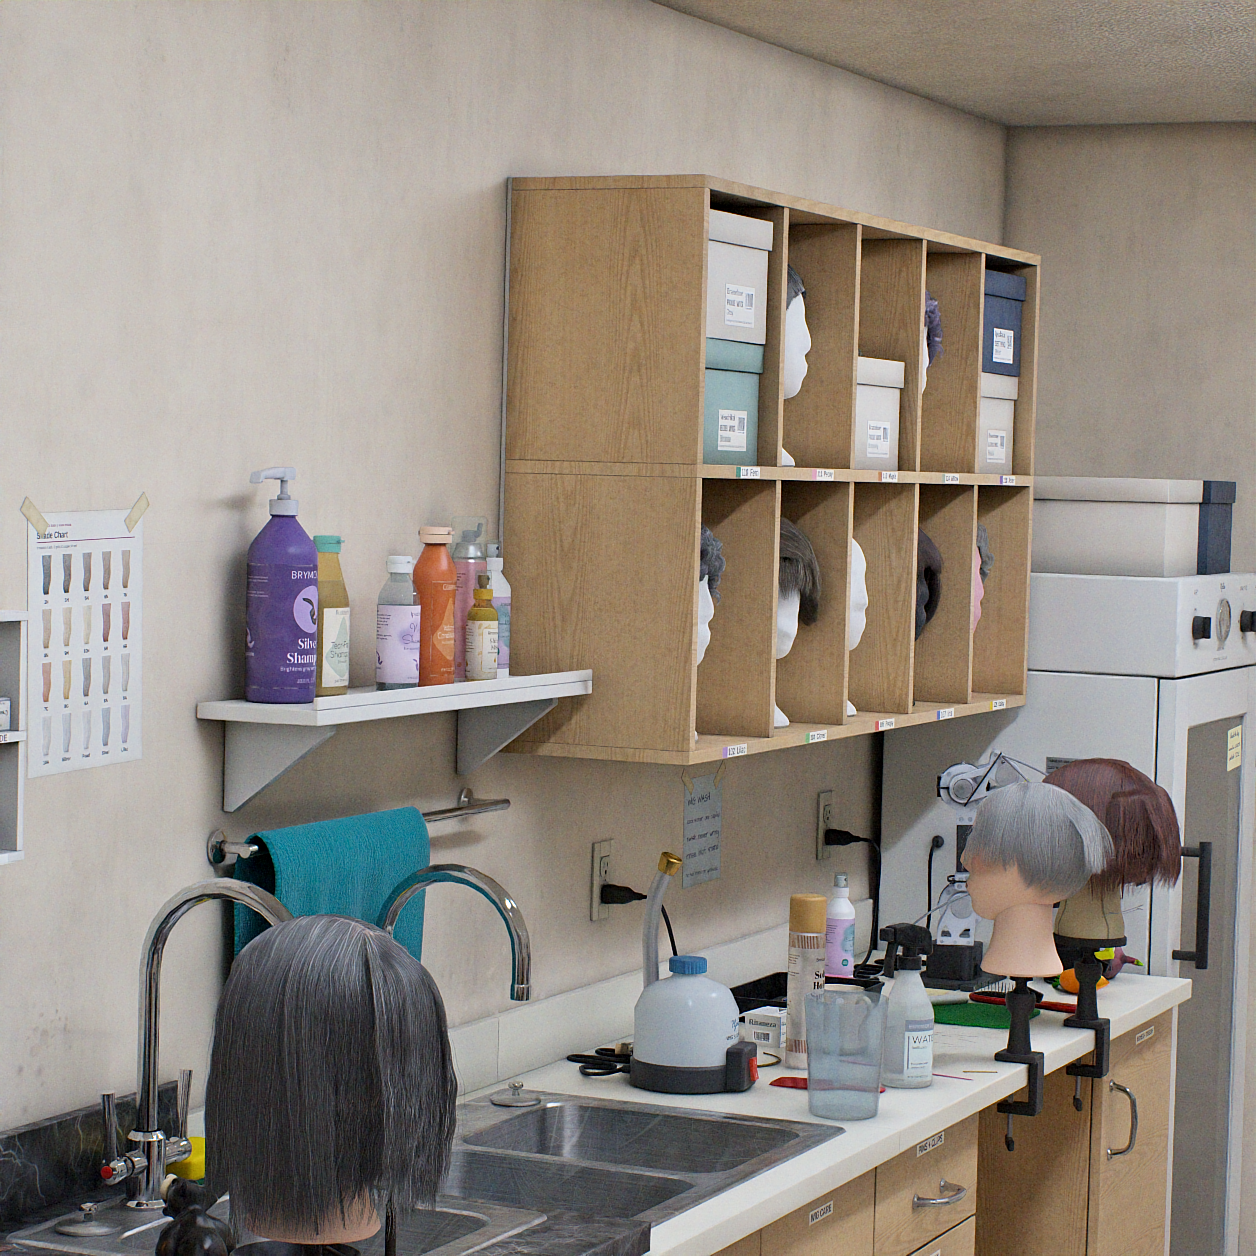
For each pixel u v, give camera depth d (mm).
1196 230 6064
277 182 3754
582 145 4496
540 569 4287
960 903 5278
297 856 3712
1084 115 5979
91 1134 3454
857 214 4679
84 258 3403
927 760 5630
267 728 3674
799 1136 4055
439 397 4143
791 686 4761
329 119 3856
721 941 5088
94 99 3407
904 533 4983
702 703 4508
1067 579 5511
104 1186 3482
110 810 3495
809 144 5278
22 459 3317
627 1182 3811
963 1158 4436
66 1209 3374
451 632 3970
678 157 4799
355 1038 2681
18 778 3040
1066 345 6179
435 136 4102
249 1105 2688
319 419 3867
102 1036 3500
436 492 4147
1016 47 5072
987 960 4591
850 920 5262
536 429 4282
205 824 3673
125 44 3455
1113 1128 5128
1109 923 4869
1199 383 6072
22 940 3356
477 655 4015
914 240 4960
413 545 4097
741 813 5140
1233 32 4842
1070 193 6166
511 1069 4378
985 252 5220
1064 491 5565
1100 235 6143
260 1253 3009
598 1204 3826
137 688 3531
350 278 3920
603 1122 4196
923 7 4670
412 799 4125
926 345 5128
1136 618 5462
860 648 5020
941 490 5258
